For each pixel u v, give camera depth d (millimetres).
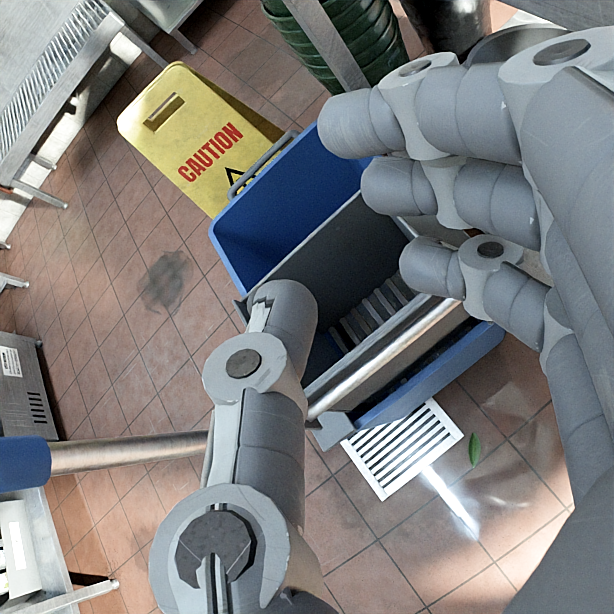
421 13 924
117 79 2230
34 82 1963
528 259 774
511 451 881
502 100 50
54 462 227
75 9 1834
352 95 77
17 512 1347
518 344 930
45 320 1948
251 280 880
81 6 1794
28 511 1369
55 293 1954
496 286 88
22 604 1272
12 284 2067
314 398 517
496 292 88
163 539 57
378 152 82
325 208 1041
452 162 83
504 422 904
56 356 1820
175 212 1617
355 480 1034
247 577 50
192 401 1346
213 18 1907
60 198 2192
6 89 1917
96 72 2131
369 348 482
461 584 853
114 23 1604
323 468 1082
